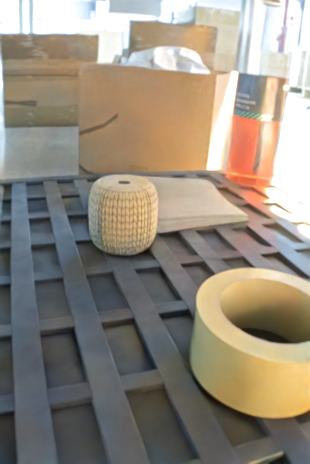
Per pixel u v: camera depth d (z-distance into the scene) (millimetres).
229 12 2642
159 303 353
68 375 267
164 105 920
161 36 1641
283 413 234
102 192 392
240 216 525
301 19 11456
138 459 205
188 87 883
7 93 1670
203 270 411
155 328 311
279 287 297
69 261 398
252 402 233
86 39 1656
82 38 1650
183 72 872
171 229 477
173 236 480
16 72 1639
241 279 295
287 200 616
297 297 290
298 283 294
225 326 243
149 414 241
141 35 1629
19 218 486
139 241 407
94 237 416
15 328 298
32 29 3282
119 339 305
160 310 334
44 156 1306
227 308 298
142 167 1000
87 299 341
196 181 590
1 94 3025
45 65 1660
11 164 1204
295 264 423
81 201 562
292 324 299
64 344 295
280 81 583
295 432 225
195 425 228
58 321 311
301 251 463
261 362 219
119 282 369
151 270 401
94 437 223
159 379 262
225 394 242
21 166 1188
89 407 243
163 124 941
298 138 1975
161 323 318
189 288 367
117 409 236
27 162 1231
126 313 327
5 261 400
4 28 6559
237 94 622
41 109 1740
